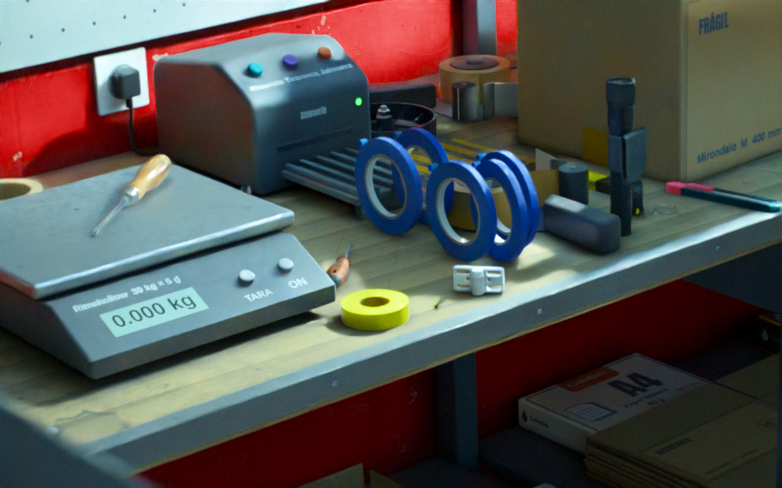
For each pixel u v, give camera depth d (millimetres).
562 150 2916
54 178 2905
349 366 2248
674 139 2748
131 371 2251
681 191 2729
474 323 2351
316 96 2801
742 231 2609
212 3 3018
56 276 2254
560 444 3573
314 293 2361
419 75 3332
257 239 2410
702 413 3499
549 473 3470
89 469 204
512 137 3004
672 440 3403
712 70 2750
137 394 2193
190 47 3040
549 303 2420
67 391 2207
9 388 2221
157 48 3004
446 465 3513
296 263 2386
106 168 2939
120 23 2928
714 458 3335
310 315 2385
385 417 3473
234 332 2302
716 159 2800
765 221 2633
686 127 2742
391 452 3502
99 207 2468
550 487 3412
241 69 2783
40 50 2858
